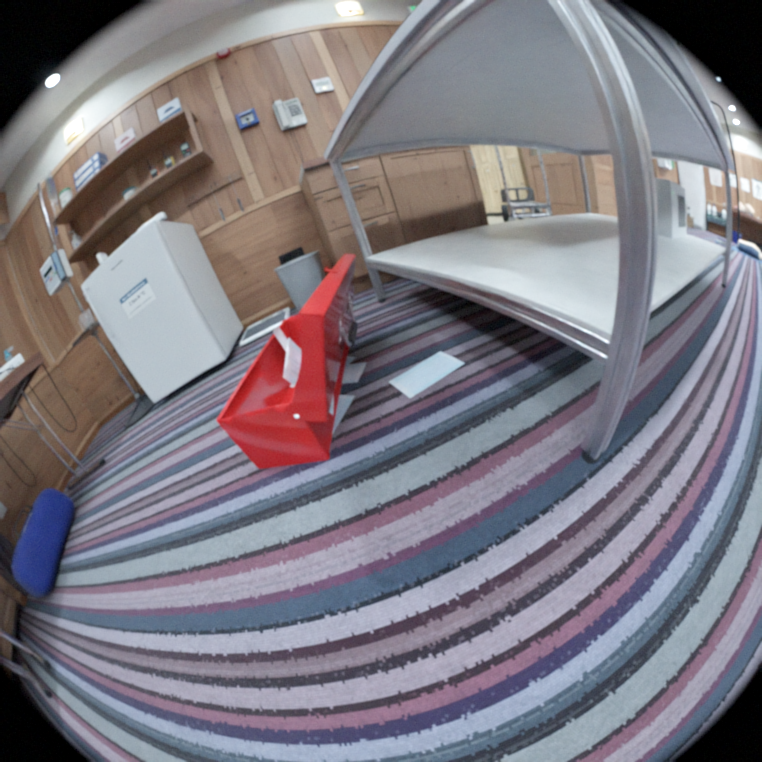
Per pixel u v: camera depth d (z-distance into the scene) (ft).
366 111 1.257
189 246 3.493
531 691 0.464
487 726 0.399
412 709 0.541
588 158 4.899
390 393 2.120
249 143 3.272
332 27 1.624
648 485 0.873
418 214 4.100
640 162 0.282
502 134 2.489
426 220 4.200
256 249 4.665
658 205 1.628
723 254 1.368
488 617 0.785
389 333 2.983
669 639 0.299
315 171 3.196
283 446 1.662
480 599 0.858
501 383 1.825
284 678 0.709
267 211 4.292
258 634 0.904
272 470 1.825
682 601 0.381
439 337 2.589
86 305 3.497
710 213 4.840
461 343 2.389
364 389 2.268
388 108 1.415
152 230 2.379
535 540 0.968
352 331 1.969
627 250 0.517
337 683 0.682
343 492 1.516
